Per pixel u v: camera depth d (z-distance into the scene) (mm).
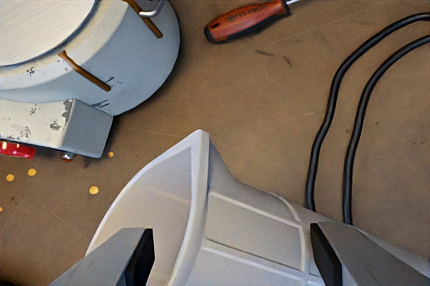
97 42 347
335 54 459
